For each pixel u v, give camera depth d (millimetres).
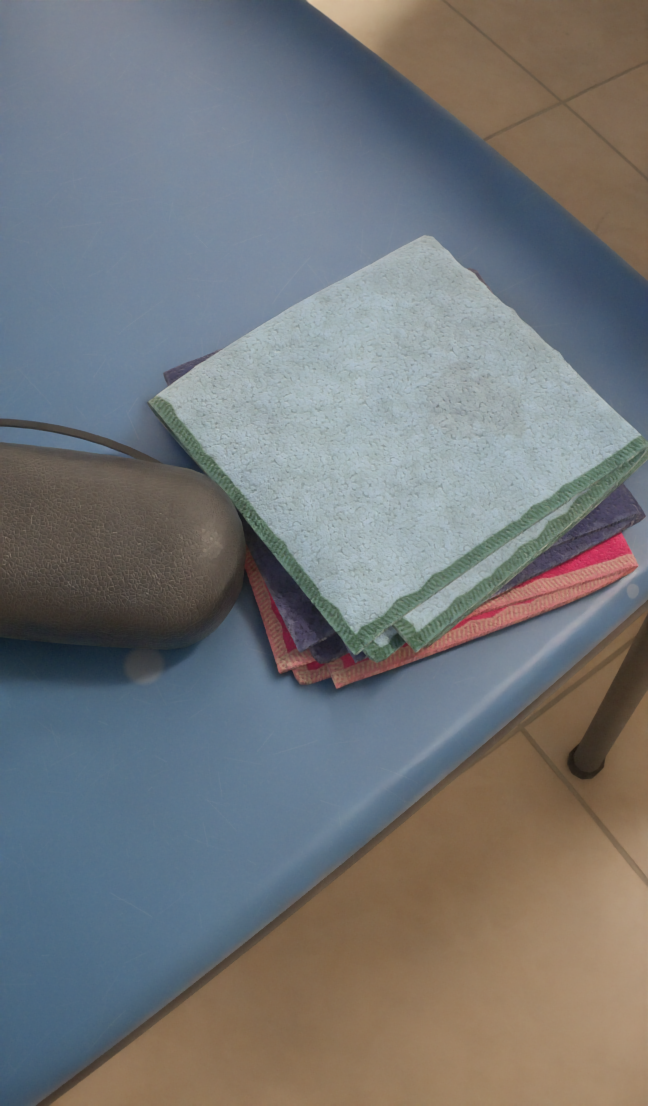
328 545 392
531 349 428
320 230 481
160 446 435
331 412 414
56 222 477
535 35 1200
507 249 482
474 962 806
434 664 405
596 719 764
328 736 393
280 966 799
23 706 391
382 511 399
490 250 481
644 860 842
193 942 363
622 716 727
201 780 384
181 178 490
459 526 398
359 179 494
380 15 1198
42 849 372
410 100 516
